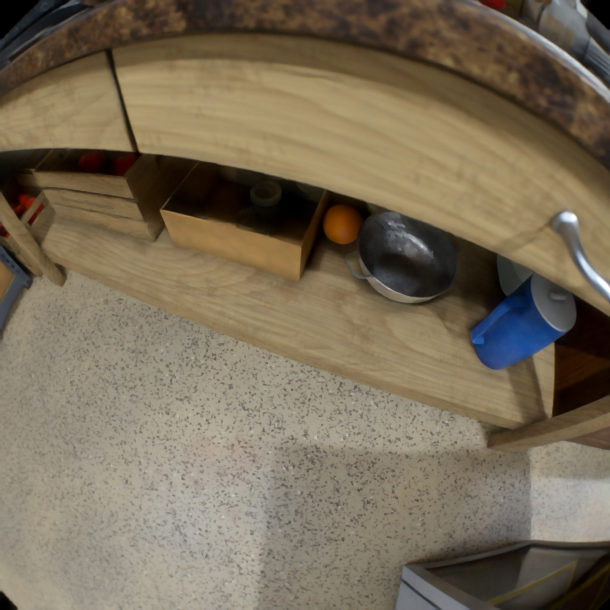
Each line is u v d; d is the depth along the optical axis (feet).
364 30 0.324
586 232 0.498
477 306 2.568
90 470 2.311
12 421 2.337
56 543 1.847
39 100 0.593
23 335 2.796
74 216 2.602
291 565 2.152
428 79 0.410
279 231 2.739
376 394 2.864
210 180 2.832
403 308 2.507
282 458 2.573
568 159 0.397
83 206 2.393
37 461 2.220
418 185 0.621
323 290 2.528
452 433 2.727
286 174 0.721
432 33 0.291
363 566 2.168
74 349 2.810
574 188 0.437
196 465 2.481
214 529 2.245
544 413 2.170
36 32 0.676
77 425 2.480
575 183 0.427
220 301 2.432
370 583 2.088
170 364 2.851
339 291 2.533
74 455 2.344
